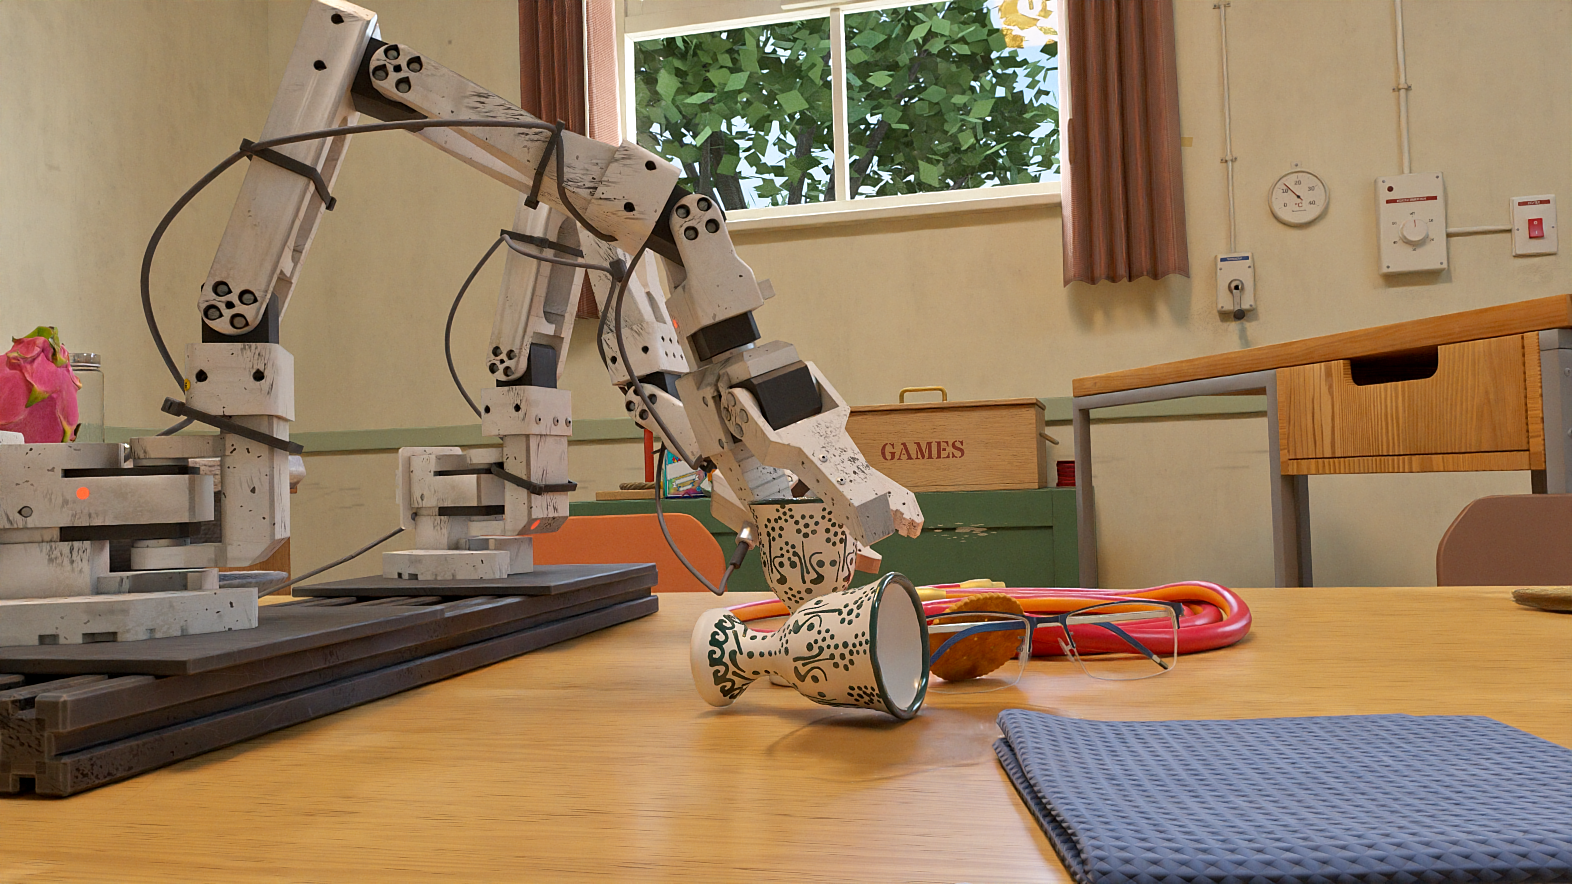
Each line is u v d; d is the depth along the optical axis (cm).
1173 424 278.0
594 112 300.9
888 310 295.6
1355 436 160.6
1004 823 31.0
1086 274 273.7
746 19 311.6
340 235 335.1
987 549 245.1
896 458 254.3
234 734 43.5
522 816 33.1
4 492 46.9
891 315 295.4
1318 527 269.6
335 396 334.1
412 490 77.8
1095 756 33.9
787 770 37.4
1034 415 247.4
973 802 33.1
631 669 59.1
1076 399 228.9
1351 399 161.1
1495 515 128.5
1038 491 242.1
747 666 46.6
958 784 35.1
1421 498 264.5
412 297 328.9
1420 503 264.5
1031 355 286.6
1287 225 273.0
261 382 48.2
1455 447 145.1
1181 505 277.1
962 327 290.9
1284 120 273.8
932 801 33.3
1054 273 285.8
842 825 31.3
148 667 40.1
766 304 303.5
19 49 264.4
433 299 327.3
